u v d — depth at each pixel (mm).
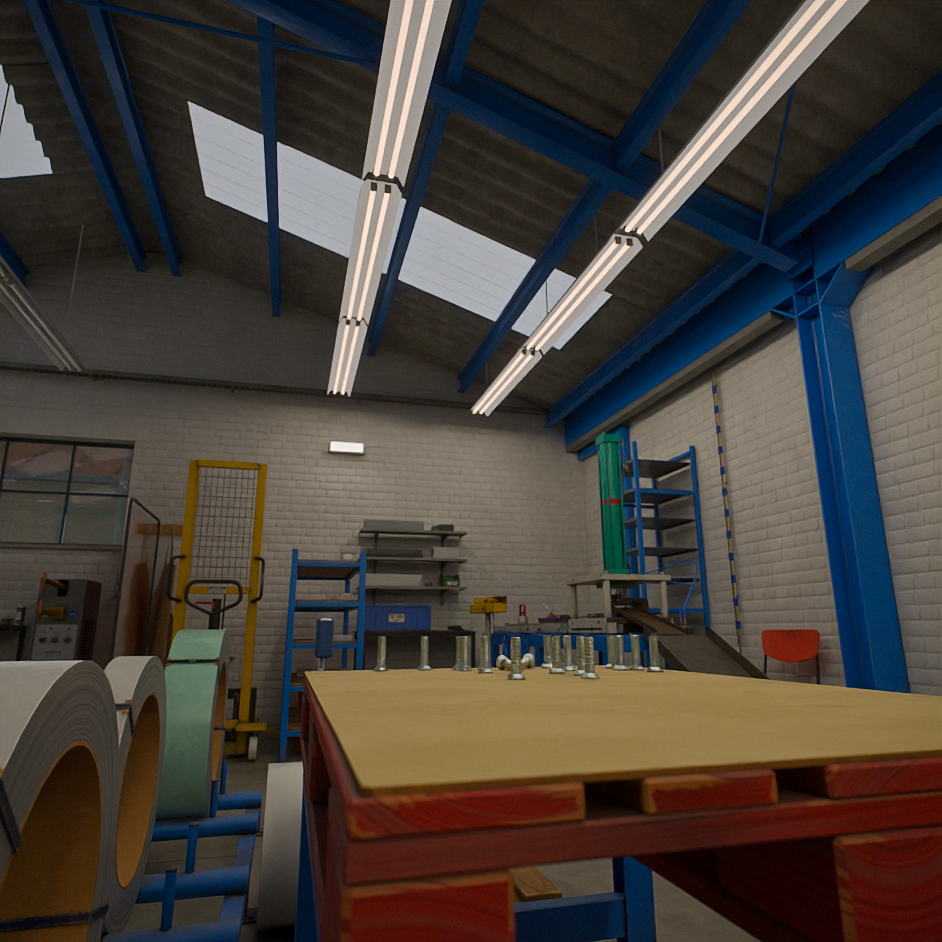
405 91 2787
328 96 4008
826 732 571
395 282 5364
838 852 442
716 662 3263
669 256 4402
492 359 6465
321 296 6341
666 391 5324
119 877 1499
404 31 2466
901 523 3351
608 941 1729
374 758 463
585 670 1229
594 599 6690
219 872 1660
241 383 6244
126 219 5749
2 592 5437
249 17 3675
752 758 457
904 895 444
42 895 904
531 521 6830
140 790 1689
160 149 4970
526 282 5046
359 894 360
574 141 3621
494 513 6743
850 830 447
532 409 6997
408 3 2356
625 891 1460
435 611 6346
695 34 2950
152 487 5935
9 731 629
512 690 990
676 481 5374
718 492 4824
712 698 860
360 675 1345
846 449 3496
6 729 630
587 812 423
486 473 6821
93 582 5303
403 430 6693
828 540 3541
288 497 6231
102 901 972
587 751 486
